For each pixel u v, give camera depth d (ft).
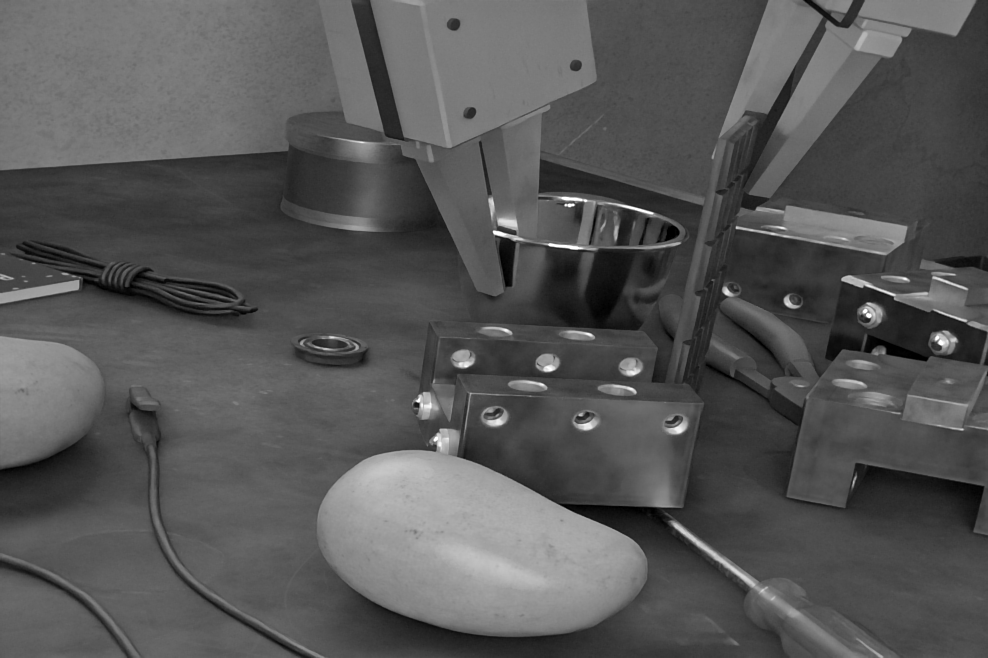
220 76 4.795
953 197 6.782
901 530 2.934
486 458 2.761
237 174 4.658
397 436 3.104
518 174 3.315
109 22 4.559
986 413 2.960
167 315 3.577
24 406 2.716
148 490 2.785
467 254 3.334
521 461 2.770
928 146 6.599
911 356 3.710
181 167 4.670
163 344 3.420
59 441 2.785
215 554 2.617
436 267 4.058
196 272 3.855
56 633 2.359
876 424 2.934
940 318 3.493
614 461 2.790
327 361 3.397
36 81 4.497
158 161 4.705
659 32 5.651
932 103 6.532
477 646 2.435
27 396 2.721
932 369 3.039
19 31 4.428
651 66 5.678
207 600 2.484
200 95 4.778
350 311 3.710
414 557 2.380
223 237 4.117
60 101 4.552
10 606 2.415
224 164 4.742
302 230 4.233
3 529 2.627
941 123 6.599
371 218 4.271
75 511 2.706
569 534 2.405
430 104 3.050
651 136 5.776
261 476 2.892
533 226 3.381
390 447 3.055
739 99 3.271
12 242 3.929
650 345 3.015
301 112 4.979
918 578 2.769
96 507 2.726
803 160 6.231
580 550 2.392
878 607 2.662
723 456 3.161
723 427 3.293
